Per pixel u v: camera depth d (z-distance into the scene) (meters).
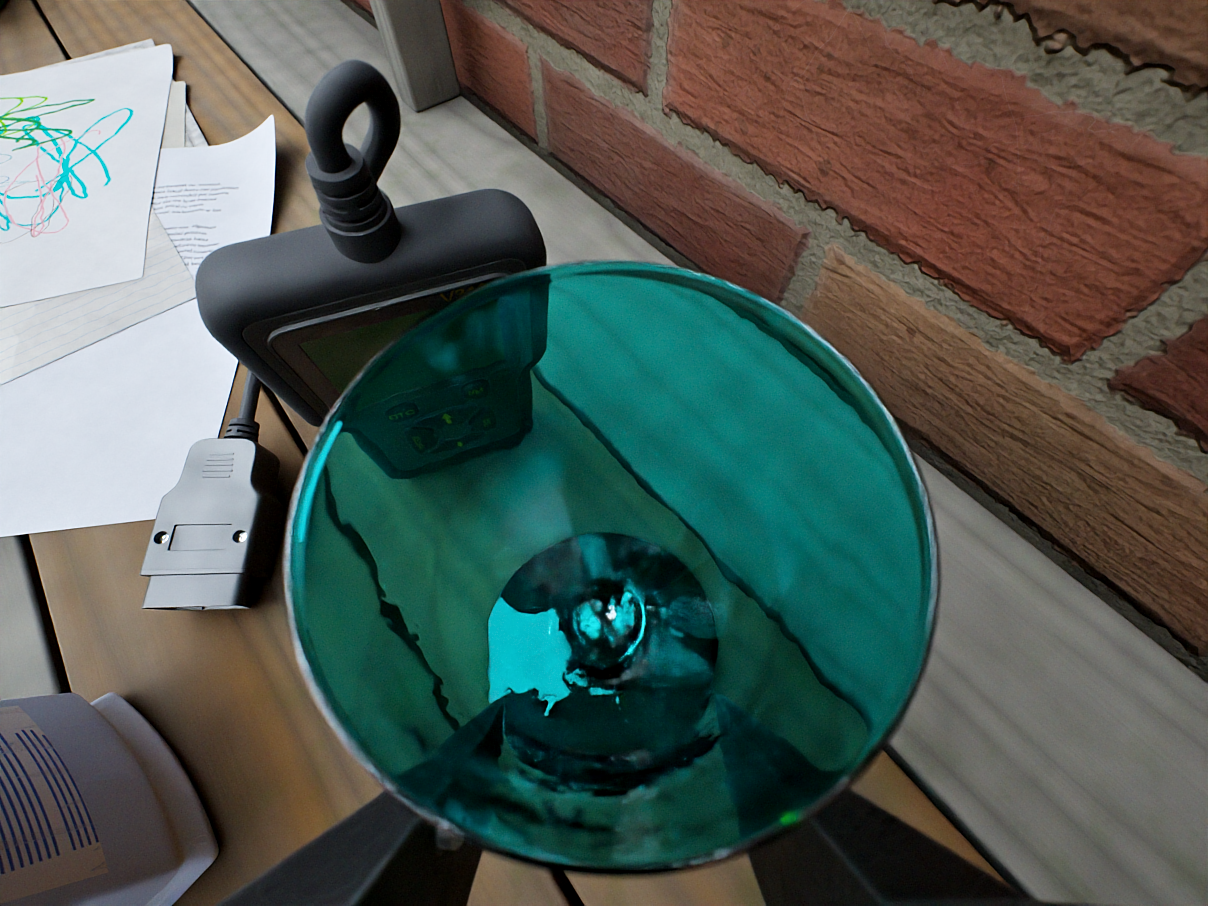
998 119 0.155
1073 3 0.130
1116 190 0.143
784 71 0.198
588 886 0.157
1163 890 0.156
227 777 0.172
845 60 0.179
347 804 0.168
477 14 0.336
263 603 0.200
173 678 0.187
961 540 0.211
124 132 0.351
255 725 0.179
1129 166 0.138
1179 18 0.119
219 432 0.238
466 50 0.371
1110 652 0.189
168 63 0.398
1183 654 0.203
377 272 0.111
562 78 0.304
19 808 0.124
